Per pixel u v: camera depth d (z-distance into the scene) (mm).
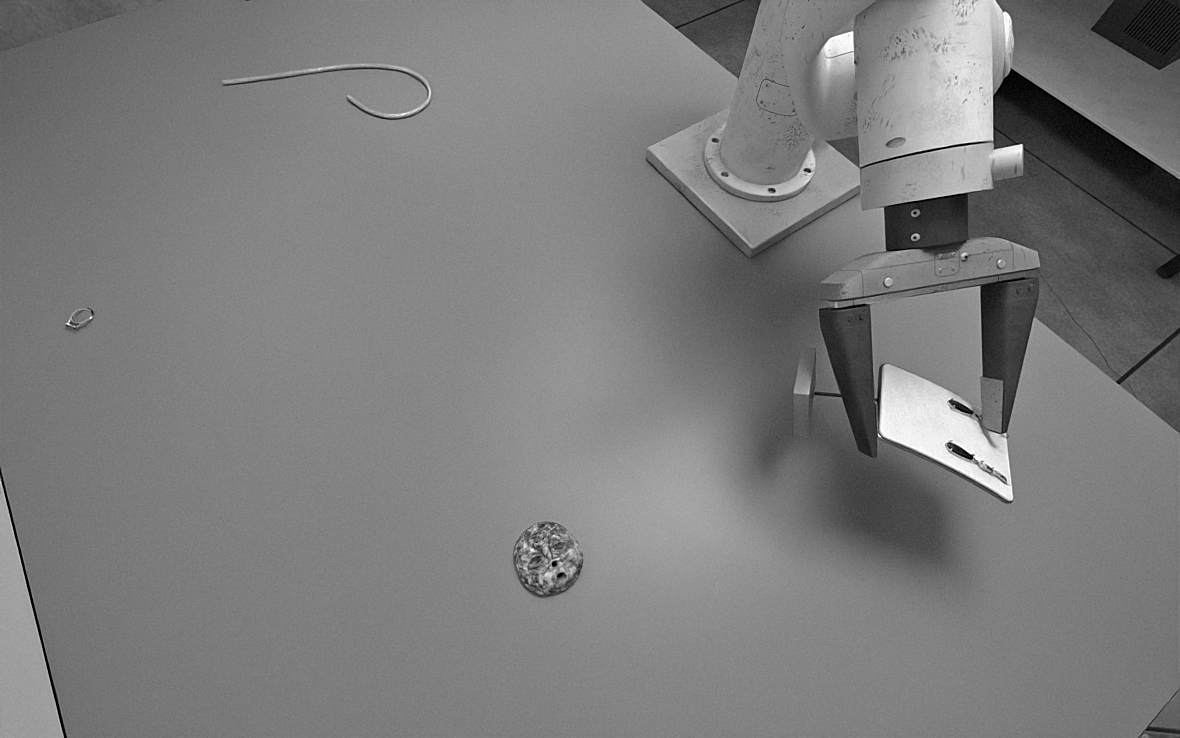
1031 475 514
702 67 772
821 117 438
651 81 758
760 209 632
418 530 485
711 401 544
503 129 712
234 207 648
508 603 460
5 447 514
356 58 772
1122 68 1870
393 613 455
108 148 688
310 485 502
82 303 586
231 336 570
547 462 514
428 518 490
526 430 528
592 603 460
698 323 584
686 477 509
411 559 474
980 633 454
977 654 447
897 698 432
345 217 643
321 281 602
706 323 584
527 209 652
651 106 735
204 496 496
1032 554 483
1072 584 472
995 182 1949
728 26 2334
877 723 425
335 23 807
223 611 454
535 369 558
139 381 546
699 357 566
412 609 457
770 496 503
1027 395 551
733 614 458
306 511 491
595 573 471
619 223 644
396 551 477
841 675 439
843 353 385
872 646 449
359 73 758
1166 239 1843
